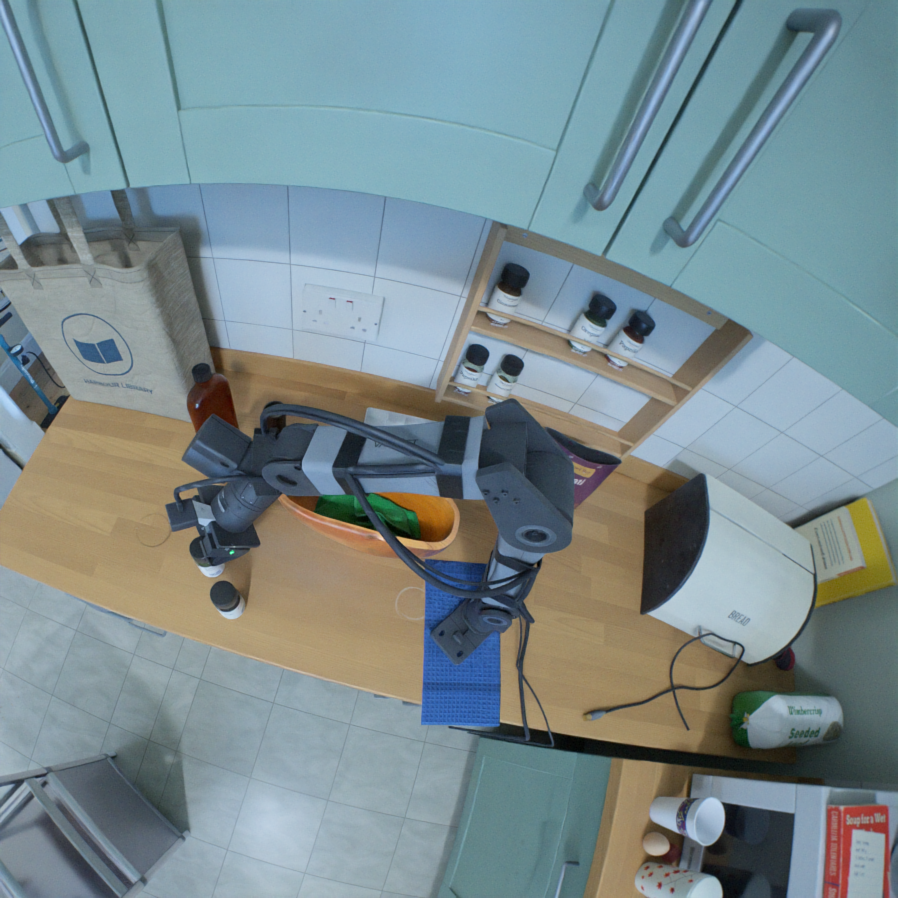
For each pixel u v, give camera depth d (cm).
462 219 44.1
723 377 45.2
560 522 27.8
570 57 11.1
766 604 48.1
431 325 63.2
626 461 71.7
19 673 149.2
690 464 64.6
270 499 48.8
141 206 53.5
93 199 52.7
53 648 153.6
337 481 36.6
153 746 138.5
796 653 55.8
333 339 73.2
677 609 57.1
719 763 68.4
